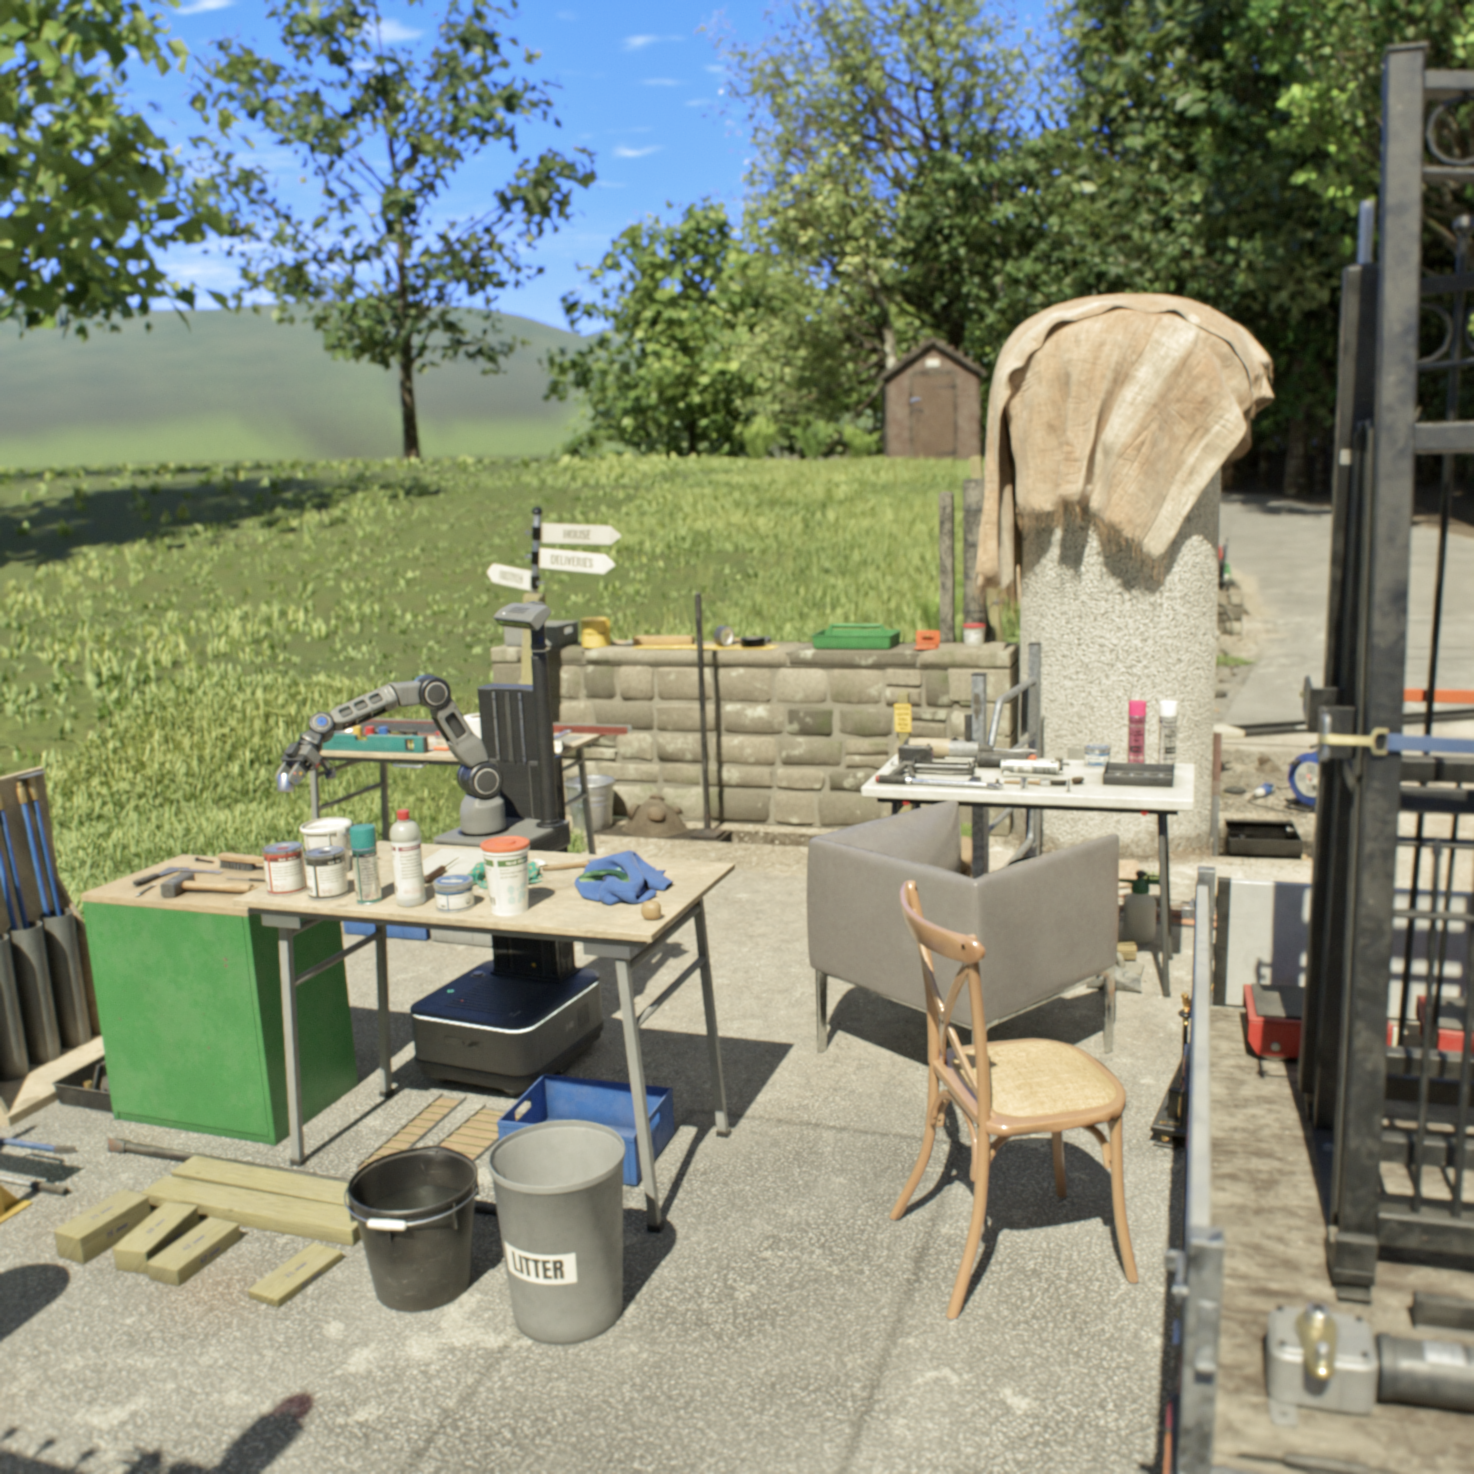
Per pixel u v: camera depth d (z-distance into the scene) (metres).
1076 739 6.322
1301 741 8.824
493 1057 4.044
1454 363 2.096
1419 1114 1.999
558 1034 4.157
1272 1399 1.757
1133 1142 3.673
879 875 3.958
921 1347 2.838
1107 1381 2.703
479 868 3.572
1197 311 5.917
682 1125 3.874
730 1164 3.642
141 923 3.815
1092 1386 2.691
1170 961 5.007
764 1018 4.624
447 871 3.690
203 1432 2.636
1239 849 6.305
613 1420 2.646
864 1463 2.503
